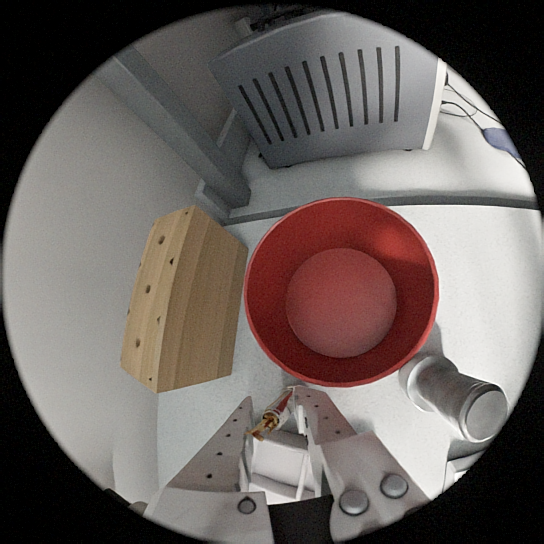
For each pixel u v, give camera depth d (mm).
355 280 114
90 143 105
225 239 130
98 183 121
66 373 93
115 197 139
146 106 105
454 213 99
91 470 79
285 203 225
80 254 113
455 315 85
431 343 87
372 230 89
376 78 105
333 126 165
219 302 123
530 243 66
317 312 118
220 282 124
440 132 164
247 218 255
